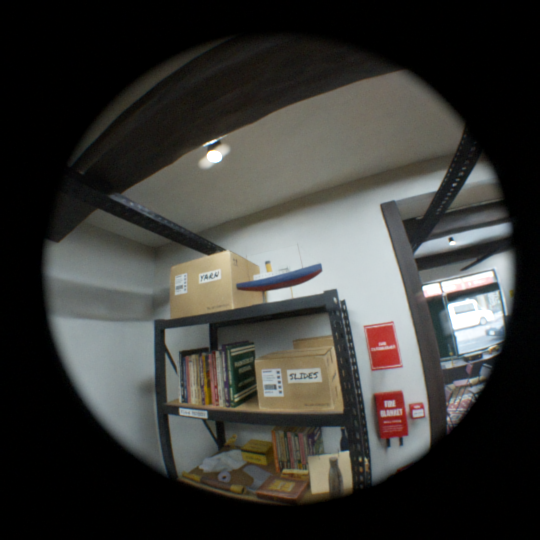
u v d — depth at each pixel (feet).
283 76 2.077
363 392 4.211
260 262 5.888
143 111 2.387
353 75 2.090
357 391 4.144
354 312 4.672
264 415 2.918
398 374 4.046
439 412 3.493
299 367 3.059
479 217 6.922
